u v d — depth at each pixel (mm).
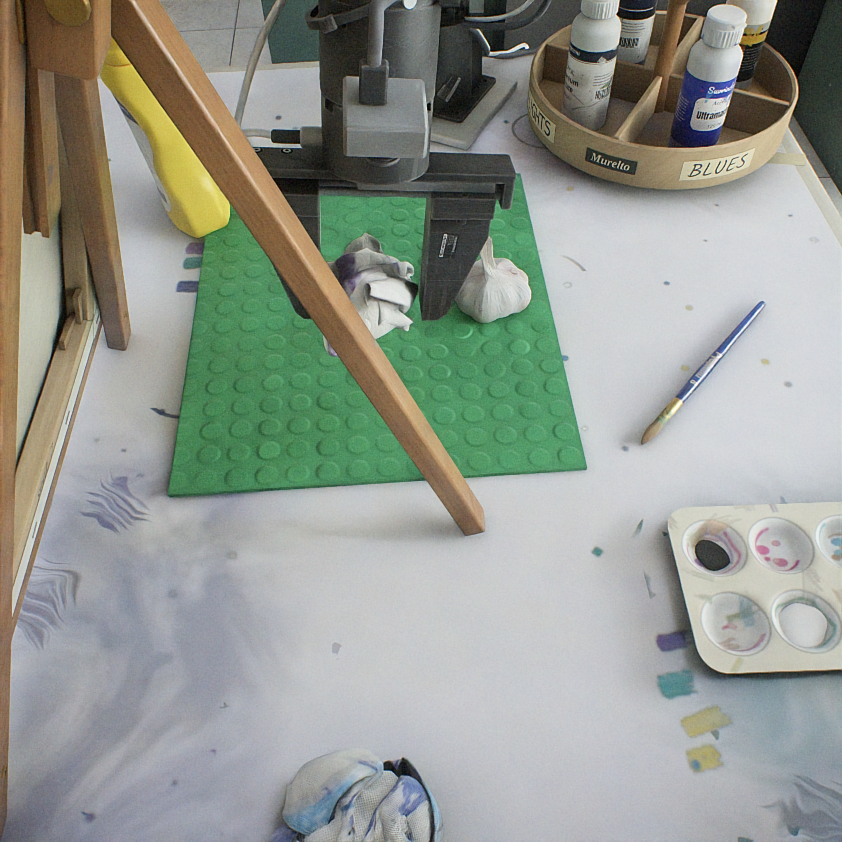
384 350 663
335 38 378
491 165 445
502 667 505
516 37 1991
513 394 632
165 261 740
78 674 509
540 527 565
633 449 603
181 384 651
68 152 406
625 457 599
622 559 548
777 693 492
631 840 445
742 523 547
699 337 669
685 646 511
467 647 514
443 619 525
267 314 691
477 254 470
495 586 539
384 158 368
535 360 652
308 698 496
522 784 464
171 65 289
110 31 274
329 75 392
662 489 581
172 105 300
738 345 663
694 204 773
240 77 928
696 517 551
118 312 595
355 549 558
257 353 664
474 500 545
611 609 527
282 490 588
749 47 782
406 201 778
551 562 548
